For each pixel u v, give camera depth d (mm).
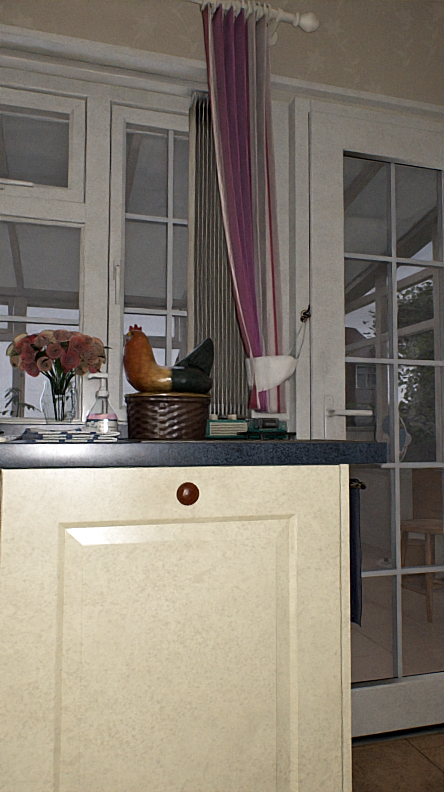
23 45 1597
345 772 1071
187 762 992
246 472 1051
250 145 1599
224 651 1021
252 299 1558
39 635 938
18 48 1610
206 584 1019
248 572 1042
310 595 1072
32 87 1711
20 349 1491
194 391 1435
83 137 1756
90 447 948
